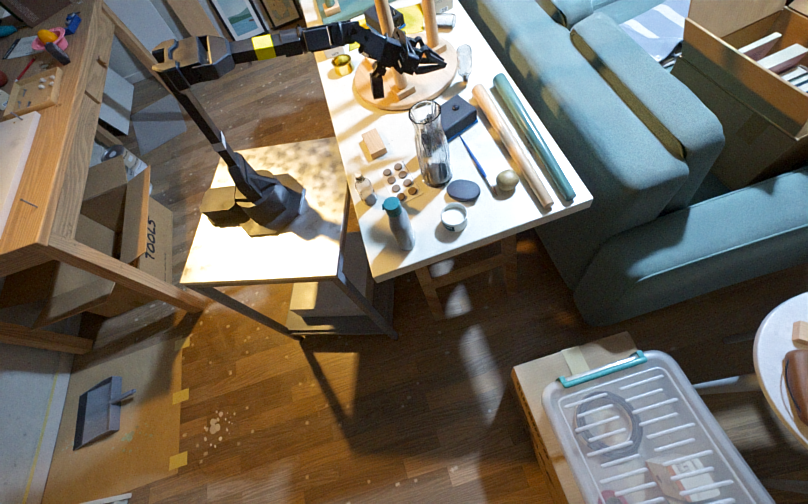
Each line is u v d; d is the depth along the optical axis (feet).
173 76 2.062
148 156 7.945
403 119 3.298
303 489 4.385
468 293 5.034
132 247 5.330
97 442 5.225
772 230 2.726
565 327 4.568
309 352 5.146
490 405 4.360
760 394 3.880
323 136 7.031
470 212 2.724
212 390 5.203
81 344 5.841
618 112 2.738
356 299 3.424
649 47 4.200
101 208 6.427
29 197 3.940
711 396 3.950
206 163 7.429
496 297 4.926
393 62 2.499
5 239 3.706
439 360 4.720
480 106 3.095
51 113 4.617
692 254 2.757
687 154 2.440
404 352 4.863
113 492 4.863
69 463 5.177
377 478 4.270
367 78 3.550
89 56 5.229
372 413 4.605
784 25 3.430
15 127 4.508
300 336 5.167
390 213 2.319
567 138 3.002
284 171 3.539
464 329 4.828
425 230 2.738
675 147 2.492
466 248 2.670
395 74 3.142
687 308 4.370
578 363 3.216
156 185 7.460
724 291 4.370
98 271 4.349
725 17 3.302
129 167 7.403
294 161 3.570
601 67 2.928
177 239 6.662
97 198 6.234
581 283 3.765
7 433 4.961
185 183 7.296
